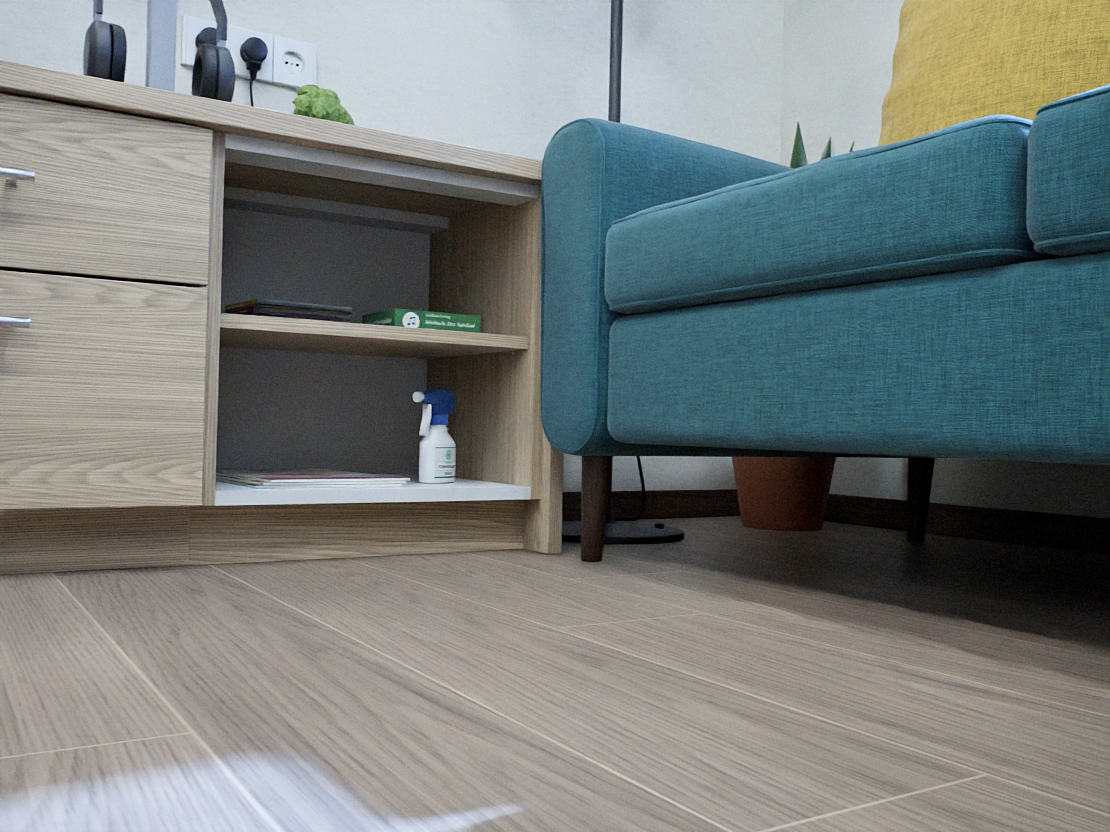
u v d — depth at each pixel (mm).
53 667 771
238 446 1674
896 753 612
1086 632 1010
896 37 2096
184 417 1249
